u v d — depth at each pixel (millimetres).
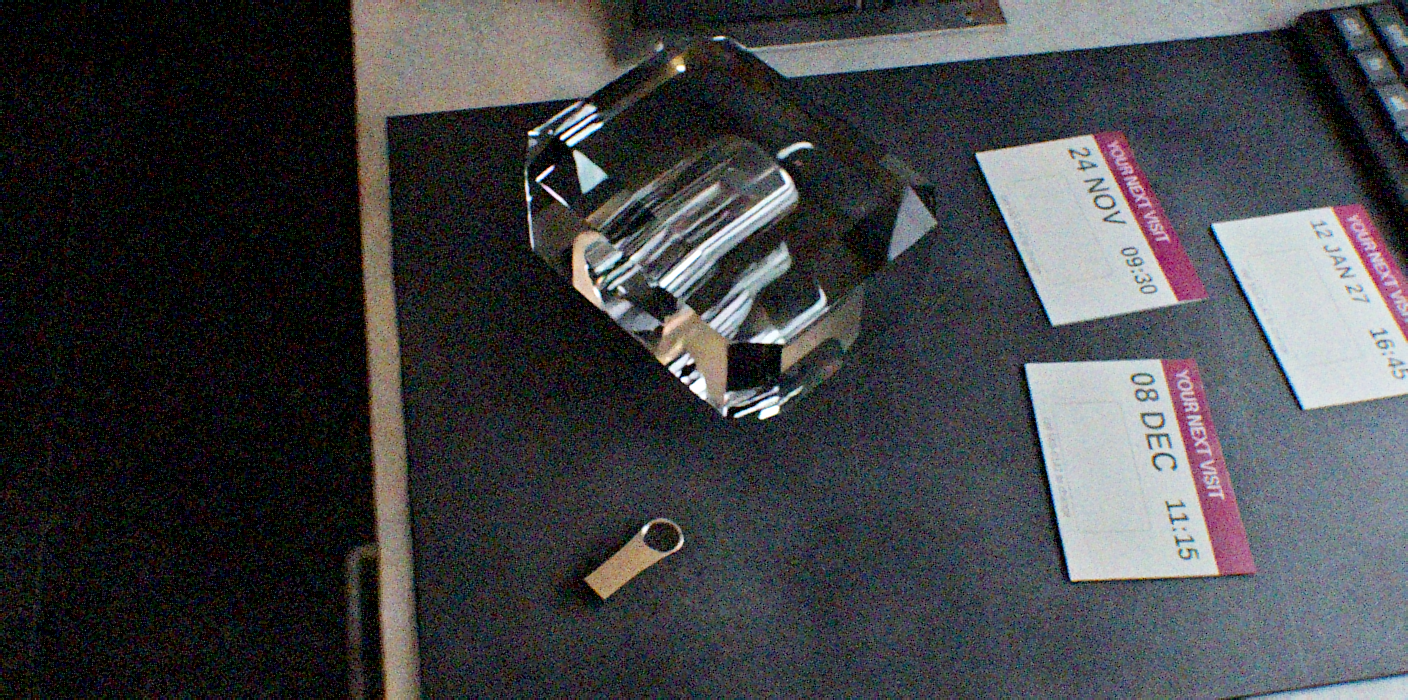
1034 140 802
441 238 755
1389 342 729
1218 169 793
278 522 1531
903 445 692
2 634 1456
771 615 643
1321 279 750
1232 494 679
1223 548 664
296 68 1894
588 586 645
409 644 635
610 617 641
